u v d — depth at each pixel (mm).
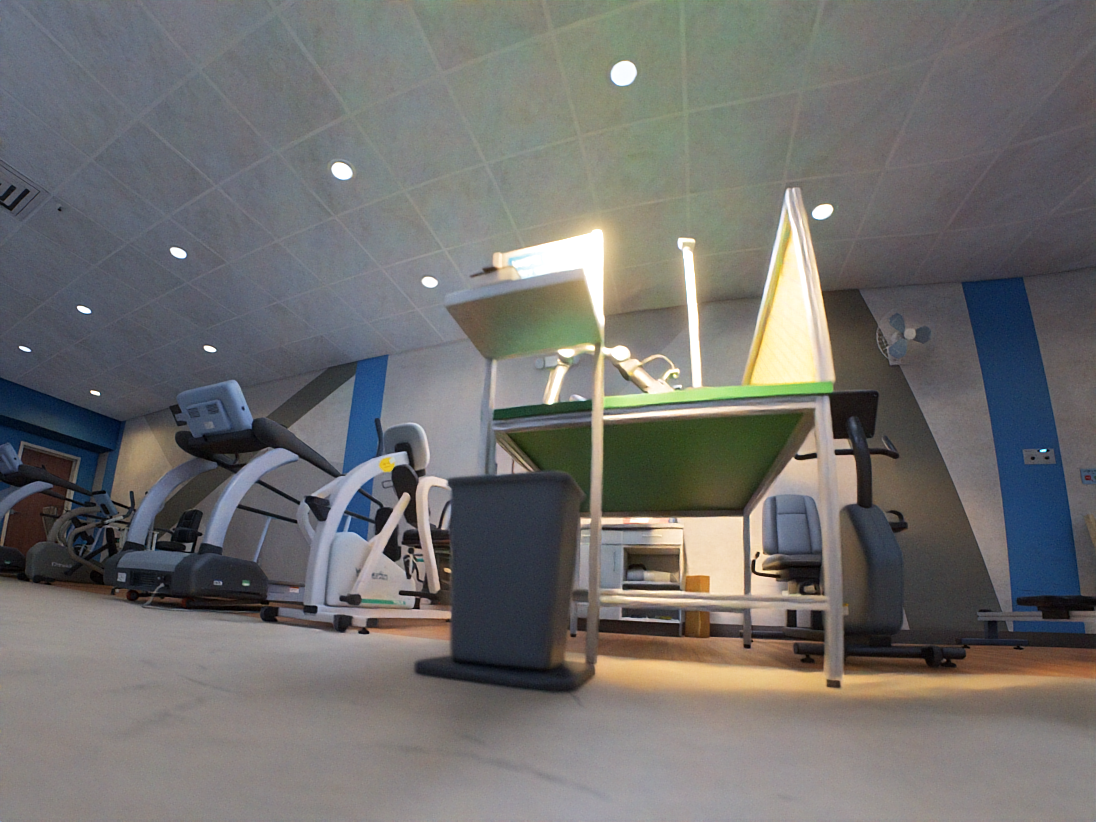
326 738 472
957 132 1956
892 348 2895
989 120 1887
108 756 335
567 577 1020
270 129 2335
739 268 3285
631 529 3258
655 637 2934
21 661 607
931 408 2950
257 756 394
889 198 2411
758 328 1789
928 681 1026
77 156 2377
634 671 1192
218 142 2392
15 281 3523
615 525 3282
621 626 3243
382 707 636
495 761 444
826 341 1057
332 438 5124
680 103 2088
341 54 1924
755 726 613
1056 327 2659
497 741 513
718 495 2074
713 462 1631
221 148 2436
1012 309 2785
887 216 2544
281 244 3327
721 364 3620
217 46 1844
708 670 1261
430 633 2178
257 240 3274
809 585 2232
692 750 500
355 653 1212
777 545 2695
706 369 3662
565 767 436
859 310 3242
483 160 2573
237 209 2948
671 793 373
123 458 7031
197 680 677
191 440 2962
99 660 717
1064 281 2674
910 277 3025
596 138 2366
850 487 3114
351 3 1694
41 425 6060
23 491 4063
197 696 579
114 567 2495
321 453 5152
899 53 1684
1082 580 2418
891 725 593
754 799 356
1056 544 2506
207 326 4475
